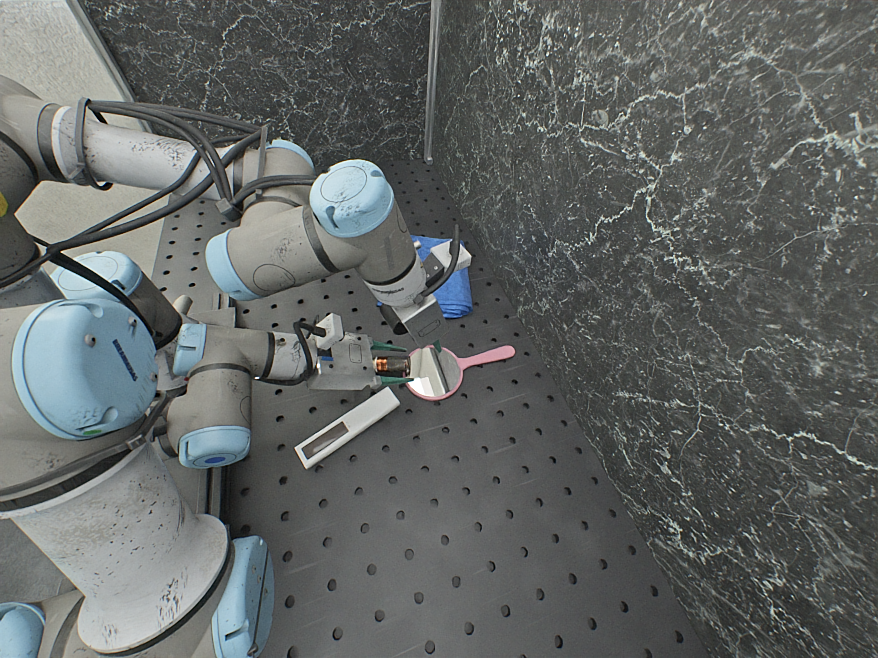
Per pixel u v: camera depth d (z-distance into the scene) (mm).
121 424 183
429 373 639
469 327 726
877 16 216
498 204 740
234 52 774
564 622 450
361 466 540
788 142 268
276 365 433
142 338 210
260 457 534
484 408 619
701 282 355
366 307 732
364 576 458
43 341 155
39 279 282
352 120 965
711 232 336
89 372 165
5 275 251
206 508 463
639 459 491
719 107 308
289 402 591
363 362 511
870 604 277
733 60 291
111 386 177
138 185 308
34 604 260
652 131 373
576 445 594
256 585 291
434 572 468
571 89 473
